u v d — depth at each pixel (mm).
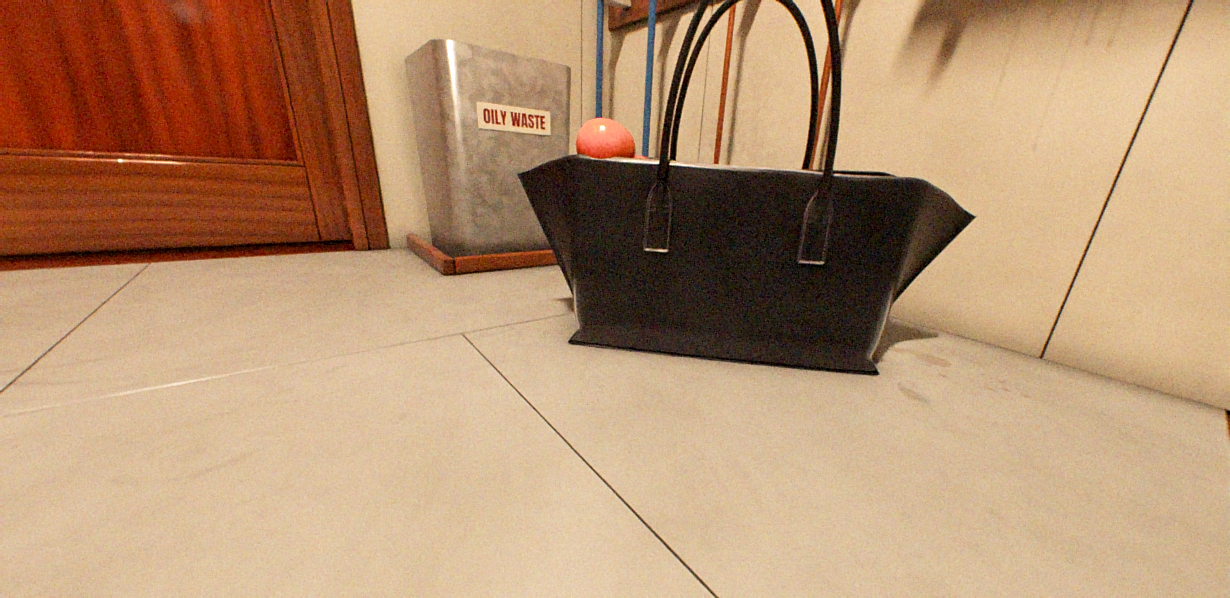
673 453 305
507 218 795
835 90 377
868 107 621
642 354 466
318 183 872
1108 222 457
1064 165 475
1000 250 532
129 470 260
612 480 275
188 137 750
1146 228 437
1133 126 432
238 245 828
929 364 483
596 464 289
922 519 258
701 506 258
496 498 255
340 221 914
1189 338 428
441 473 273
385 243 904
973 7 511
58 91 654
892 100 596
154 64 703
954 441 339
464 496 255
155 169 732
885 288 427
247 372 384
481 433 315
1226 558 242
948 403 398
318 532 225
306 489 253
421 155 836
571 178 441
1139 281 447
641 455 301
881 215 409
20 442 278
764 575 216
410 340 467
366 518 236
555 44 1005
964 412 384
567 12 999
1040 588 217
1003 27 494
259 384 363
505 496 257
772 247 428
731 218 426
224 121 771
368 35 792
